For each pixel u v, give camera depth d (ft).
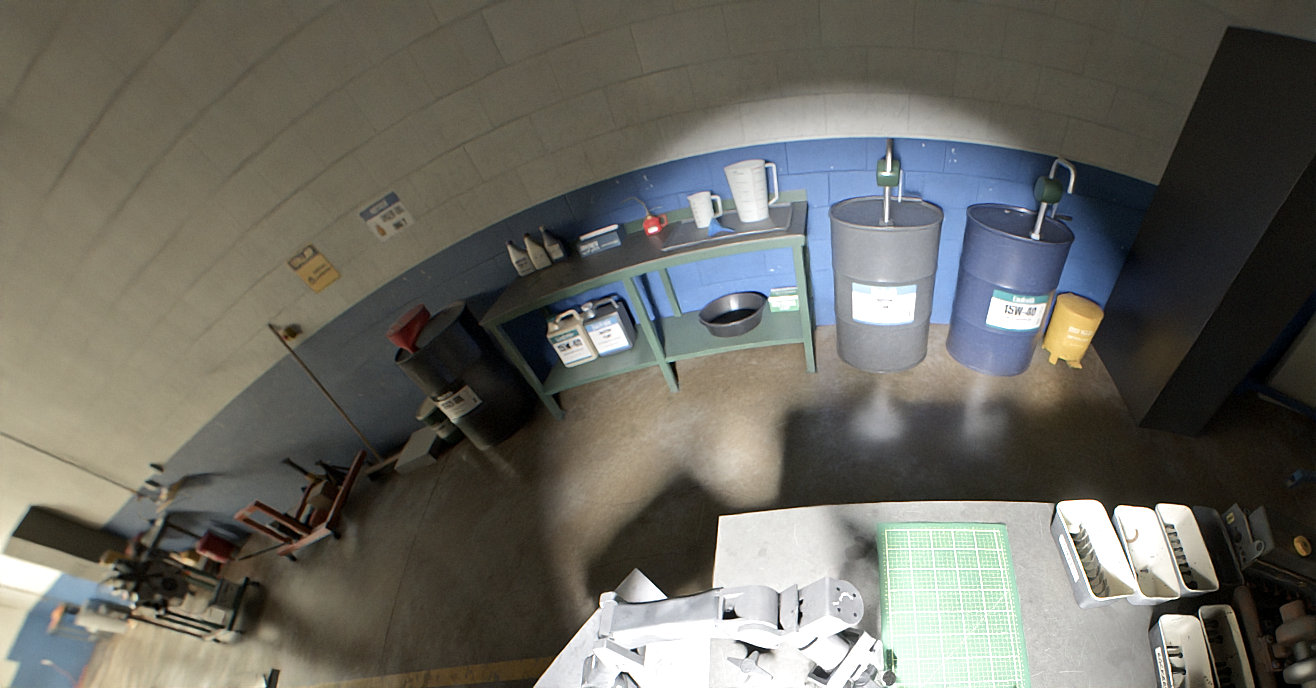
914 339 6.519
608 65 2.075
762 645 1.858
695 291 6.296
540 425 6.940
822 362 7.183
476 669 5.530
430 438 6.687
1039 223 4.195
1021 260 4.757
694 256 4.432
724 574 2.913
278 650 5.574
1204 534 3.088
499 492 6.480
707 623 1.687
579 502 6.333
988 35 2.202
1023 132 3.546
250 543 6.718
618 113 2.733
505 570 6.002
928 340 7.430
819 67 2.667
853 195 4.806
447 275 4.024
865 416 6.765
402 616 5.792
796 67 2.637
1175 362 5.368
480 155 2.502
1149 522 2.933
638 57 2.094
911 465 6.475
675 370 7.210
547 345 6.471
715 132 3.404
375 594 5.939
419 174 2.297
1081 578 2.716
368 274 3.173
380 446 6.897
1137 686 2.738
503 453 6.775
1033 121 3.341
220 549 5.938
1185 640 2.775
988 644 2.791
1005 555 2.967
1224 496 6.609
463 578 5.980
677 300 6.353
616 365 6.248
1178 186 3.536
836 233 4.663
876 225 4.428
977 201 4.882
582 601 5.835
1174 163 3.344
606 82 2.272
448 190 2.728
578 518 6.242
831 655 1.996
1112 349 6.993
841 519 3.033
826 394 6.919
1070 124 3.278
